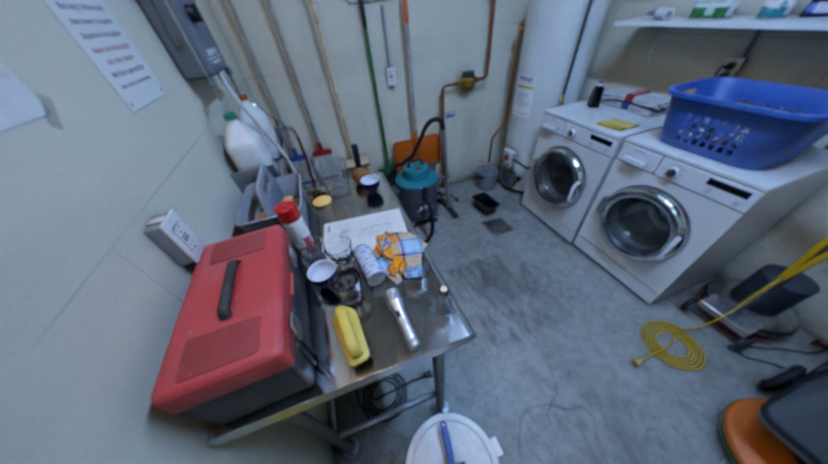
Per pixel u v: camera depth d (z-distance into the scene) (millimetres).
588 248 1841
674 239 1259
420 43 1867
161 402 390
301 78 1759
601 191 1614
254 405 501
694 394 1208
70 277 371
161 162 637
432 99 2153
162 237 537
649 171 1327
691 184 1181
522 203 2369
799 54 1155
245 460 605
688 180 1187
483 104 2338
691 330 1424
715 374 1260
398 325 634
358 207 1029
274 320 470
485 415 1219
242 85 1565
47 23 456
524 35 1848
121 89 579
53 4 477
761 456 958
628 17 1704
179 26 774
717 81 1249
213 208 808
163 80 755
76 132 447
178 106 792
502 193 2558
